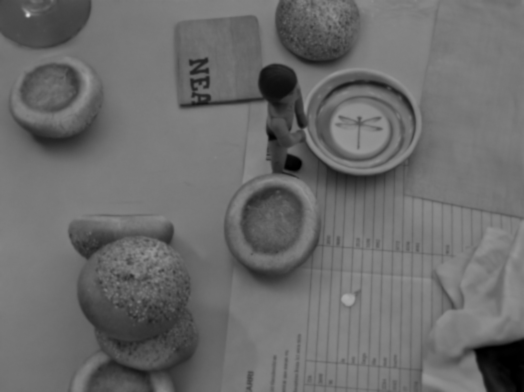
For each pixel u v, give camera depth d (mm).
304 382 607
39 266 643
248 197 621
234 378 608
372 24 733
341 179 671
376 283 637
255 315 626
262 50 722
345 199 664
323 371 610
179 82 703
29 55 719
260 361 613
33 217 659
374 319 625
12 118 695
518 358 585
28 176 674
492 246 627
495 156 679
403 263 643
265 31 730
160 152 682
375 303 630
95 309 539
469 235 652
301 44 697
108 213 661
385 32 729
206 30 725
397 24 733
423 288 635
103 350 568
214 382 608
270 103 564
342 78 686
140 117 695
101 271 545
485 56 717
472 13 735
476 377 572
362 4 741
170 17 735
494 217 658
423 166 675
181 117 695
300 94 596
